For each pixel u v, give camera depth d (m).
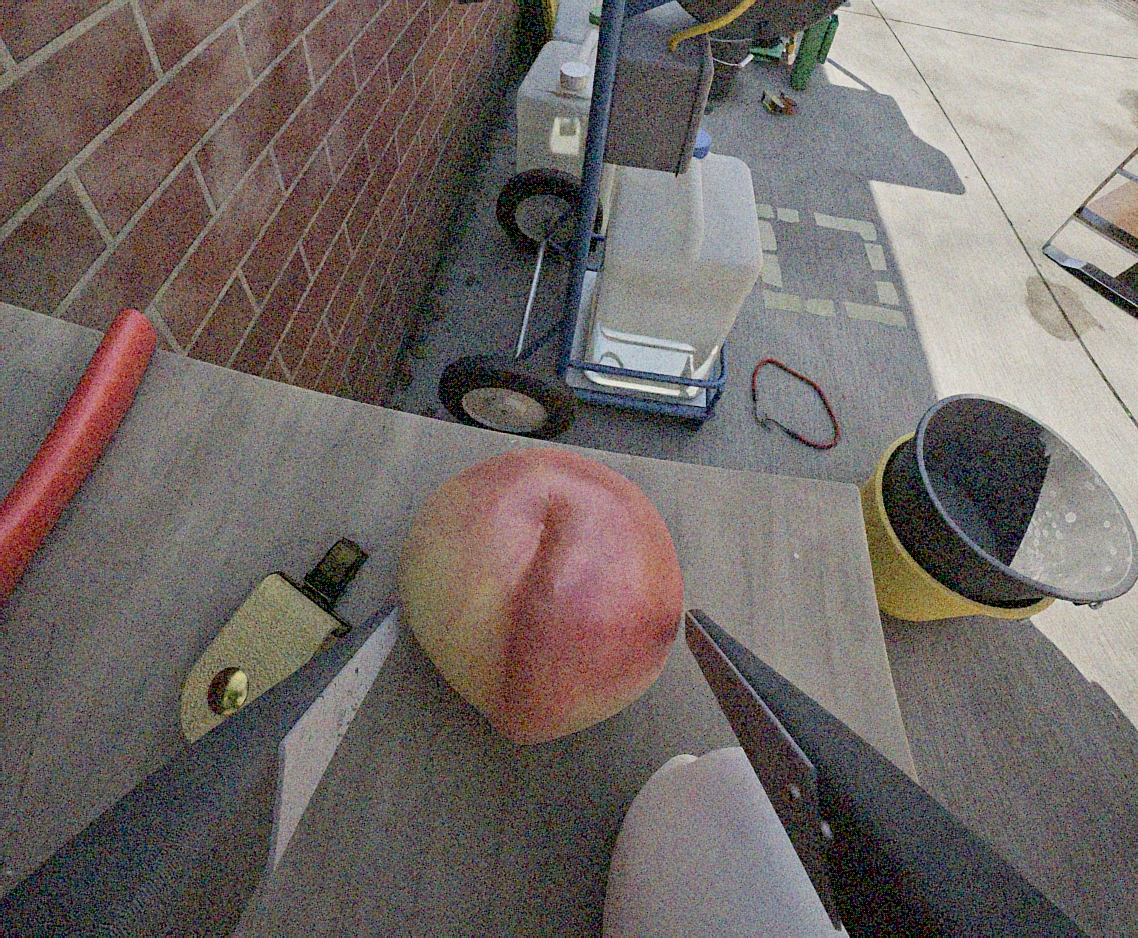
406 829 0.145
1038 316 1.372
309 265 0.764
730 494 0.220
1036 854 0.711
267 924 0.134
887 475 0.875
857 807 0.067
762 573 0.197
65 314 0.372
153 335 0.257
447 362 1.294
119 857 0.058
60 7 0.332
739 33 0.711
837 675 0.172
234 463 0.226
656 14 0.814
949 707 0.806
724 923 0.095
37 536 0.187
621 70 0.737
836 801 0.070
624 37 0.758
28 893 0.055
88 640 0.175
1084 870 0.706
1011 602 0.772
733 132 1.937
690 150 0.796
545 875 0.139
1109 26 2.814
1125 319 1.364
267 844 0.075
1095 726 0.799
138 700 0.164
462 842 0.144
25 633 0.175
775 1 0.675
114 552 0.196
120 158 0.409
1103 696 0.823
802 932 0.092
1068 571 0.721
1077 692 0.824
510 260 1.515
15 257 0.327
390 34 0.922
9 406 0.236
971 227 1.620
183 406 0.243
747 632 0.182
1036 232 1.607
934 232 1.603
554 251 1.504
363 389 1.041
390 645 0.142
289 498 0.217
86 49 0.359
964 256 1.532
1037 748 0.778
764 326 1.367
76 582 0.187
